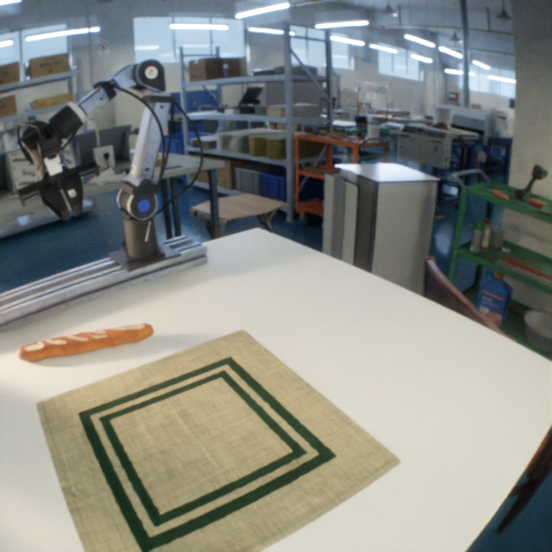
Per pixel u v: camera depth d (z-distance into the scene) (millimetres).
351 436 508
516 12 1478
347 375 614
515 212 2134
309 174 3640
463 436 487
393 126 4746
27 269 3443
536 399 525
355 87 10386
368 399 566
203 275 932
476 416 514
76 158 2694
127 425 540
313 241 3628
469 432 491
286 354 668
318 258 991
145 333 703
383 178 1989
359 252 2274
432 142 3999
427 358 637
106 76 6717
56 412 561
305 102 8597
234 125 8900
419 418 525
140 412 562
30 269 3436
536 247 2090
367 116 5066
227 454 494
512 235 2208
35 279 3236
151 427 537
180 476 466
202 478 463
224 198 3447
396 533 380
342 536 386
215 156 4989
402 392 573
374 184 1971
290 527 400
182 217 4396
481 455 454
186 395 591
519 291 2292
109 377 630
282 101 8231
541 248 2062
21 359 662
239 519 412
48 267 3439
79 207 637
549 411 498
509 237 2232
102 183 2187
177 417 552
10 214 1877
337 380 606
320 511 415
